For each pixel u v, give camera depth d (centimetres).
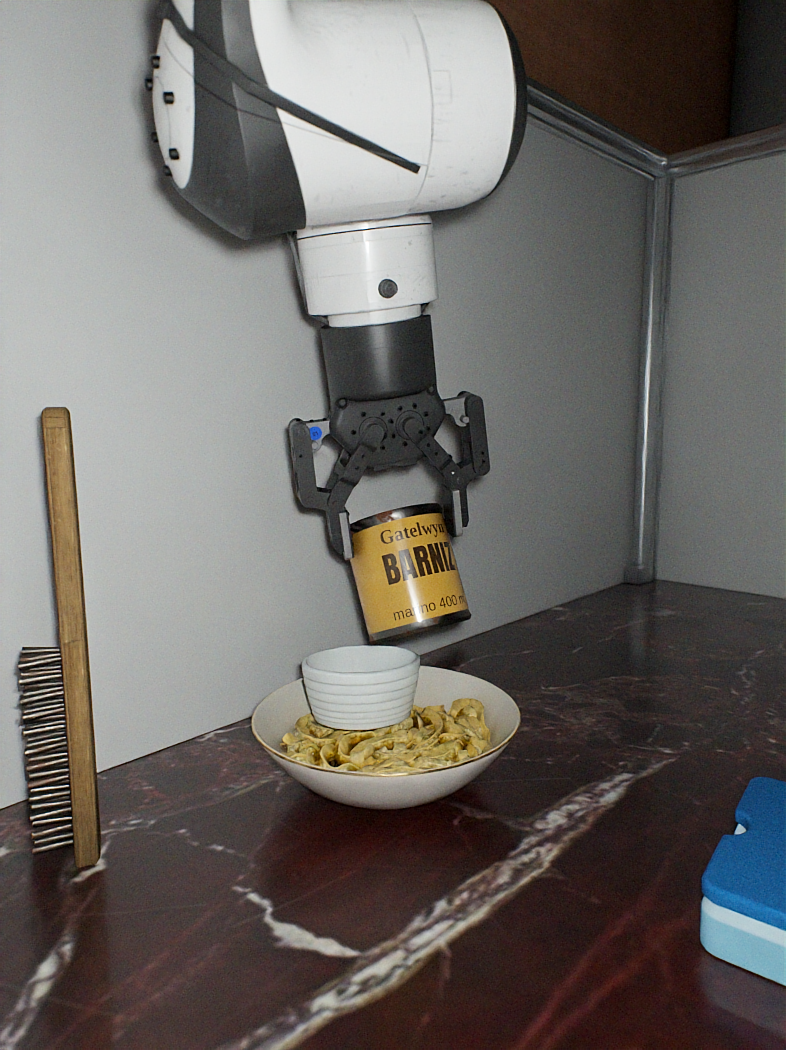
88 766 44.3
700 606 102.4
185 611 60.5
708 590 111.5
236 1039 32.5
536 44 101.9
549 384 96.6
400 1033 32.6
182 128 31.5
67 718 43.7
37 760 44.2
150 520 57.5
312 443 49.4
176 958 37.3
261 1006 34.2
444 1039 32.3
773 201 101.8
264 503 65.2
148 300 55.8
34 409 50.7
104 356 53.8
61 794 44.2
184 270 57.7
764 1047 32.0
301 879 43.2
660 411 114.7
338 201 34.9
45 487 51.6
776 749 59.3
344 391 47.9
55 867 44.9
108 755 56.9
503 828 48.2
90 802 44.6
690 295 110.7
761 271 103.7
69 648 43.2
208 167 31.8
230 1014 33.8
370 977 35.8
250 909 40.7
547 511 99.1
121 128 53.3
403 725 54.3
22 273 49.4
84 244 52.1
